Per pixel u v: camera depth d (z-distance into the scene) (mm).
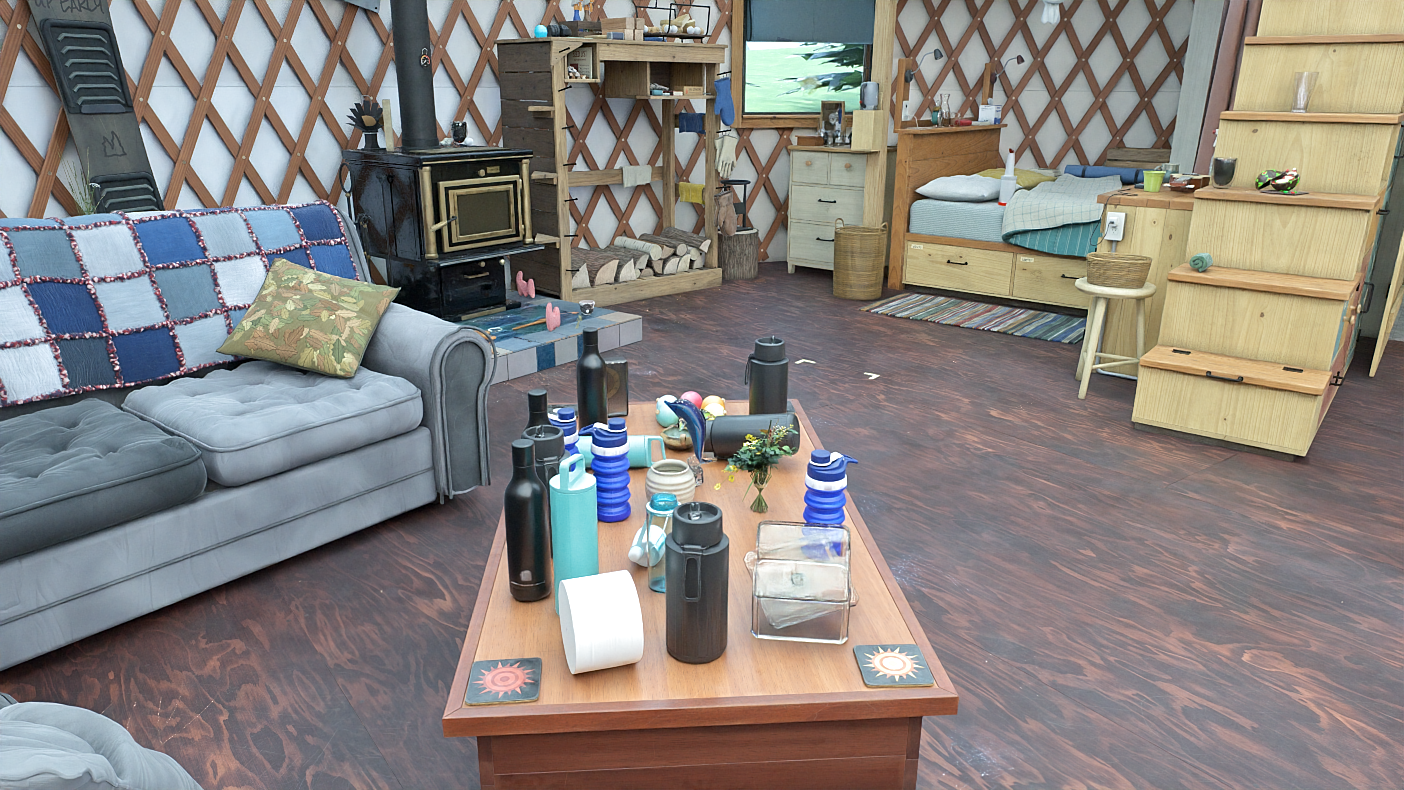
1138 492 2983
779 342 2271
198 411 2365
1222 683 2029
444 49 5159
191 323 2620
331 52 4668
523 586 1526
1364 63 3558
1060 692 1996
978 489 2996
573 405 2469
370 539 2638
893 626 1483
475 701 1286
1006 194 5497
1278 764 1788
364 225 3764
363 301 2765
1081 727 1886
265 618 2246
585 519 1436
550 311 4315
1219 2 5665
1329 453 3315
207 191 4248
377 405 2517
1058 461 3225
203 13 4111
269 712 1912
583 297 5299
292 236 2881
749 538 1767
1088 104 6706
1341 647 2164
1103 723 1899
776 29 6231
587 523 1440
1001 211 5403
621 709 1280
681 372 4187
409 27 4354
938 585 2418
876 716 1313
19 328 2314
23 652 1970
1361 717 1923
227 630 2196
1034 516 2811
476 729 1269
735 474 2056
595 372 2171
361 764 1768
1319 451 3332
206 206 4255
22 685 1991
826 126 6306
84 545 2023
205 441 2241
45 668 2049
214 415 2335
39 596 1972
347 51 4748
